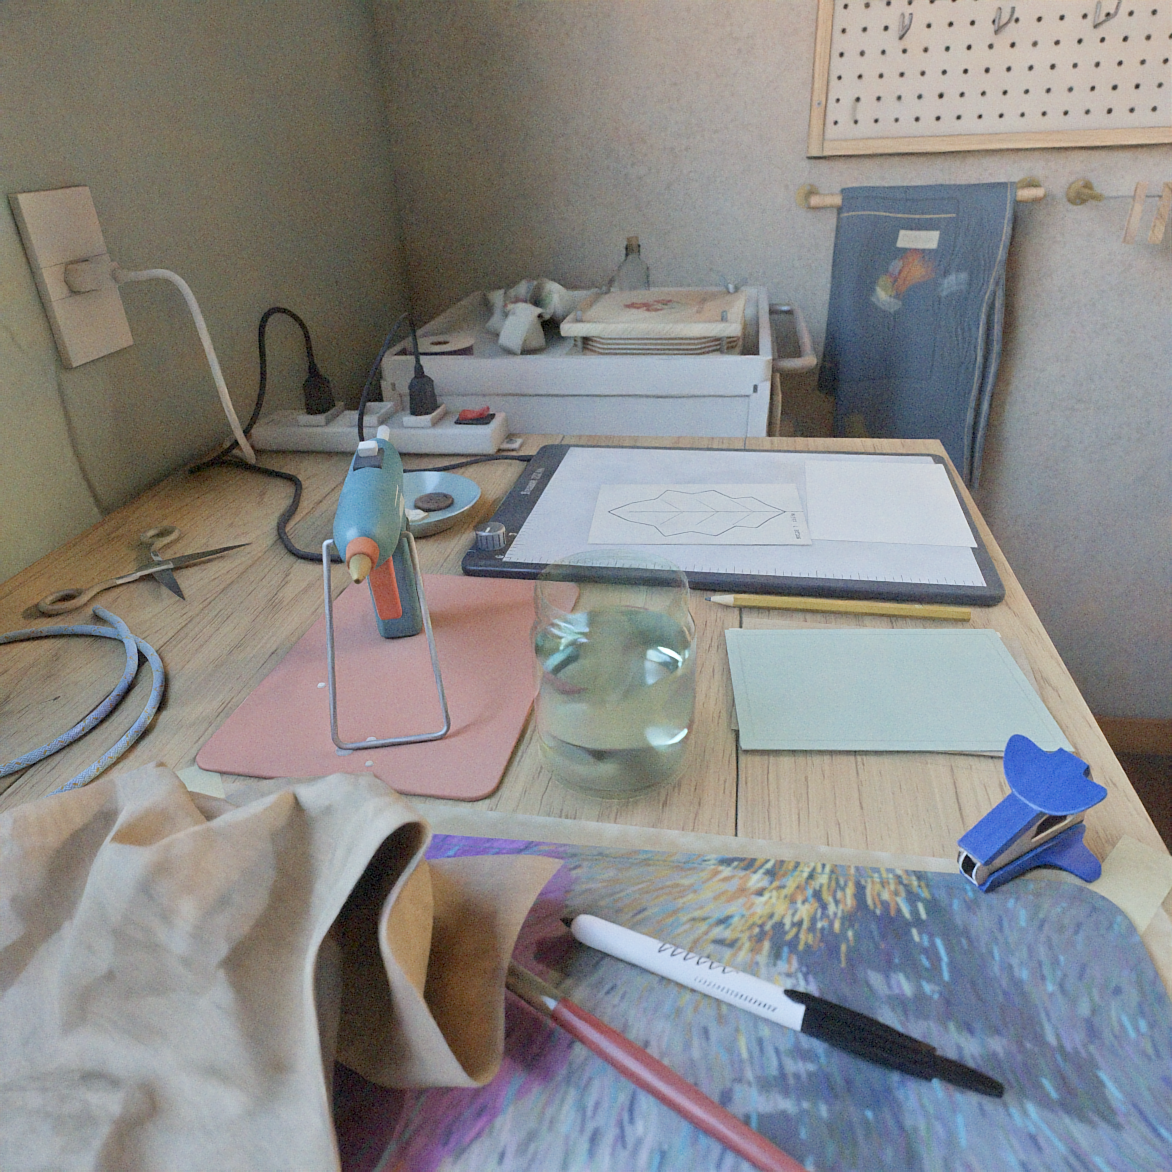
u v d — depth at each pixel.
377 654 0.486
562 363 0.866
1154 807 1.392
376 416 0.776
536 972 0.302
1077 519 1.339
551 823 0.368
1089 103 1.065
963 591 0.509
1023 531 1.362
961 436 1.222
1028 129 1.088
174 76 0.770
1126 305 1.186
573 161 1.214
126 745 0.422
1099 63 1.045
